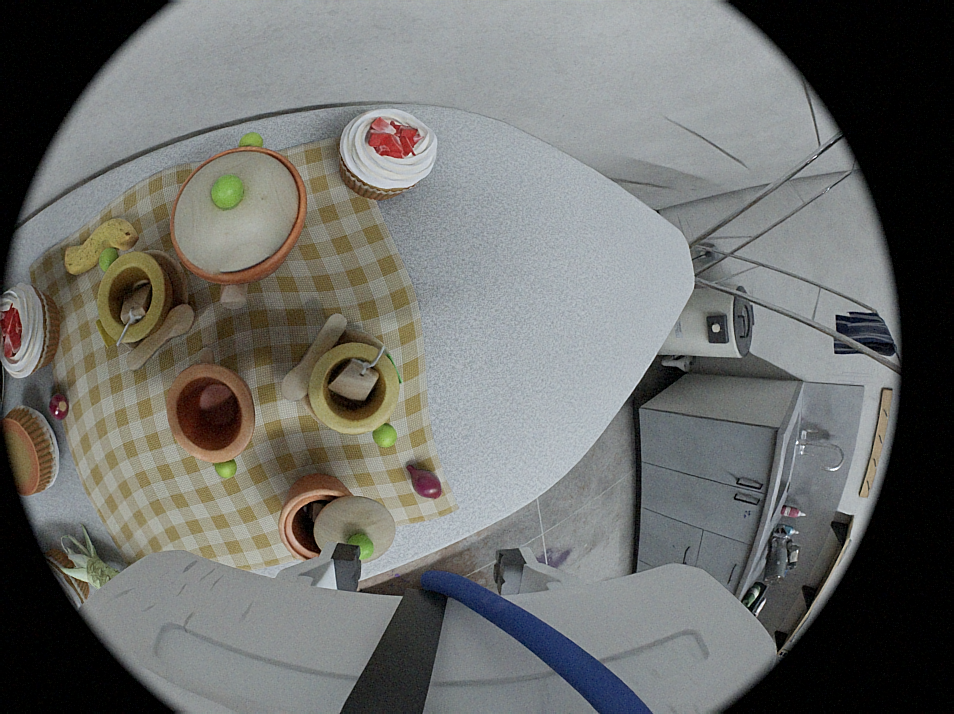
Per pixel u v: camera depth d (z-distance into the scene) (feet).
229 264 0.437
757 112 1.213
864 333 1.090
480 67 1.083
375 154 0.612
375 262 0.774
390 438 0.675
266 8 0.472
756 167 2.477
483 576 4.373
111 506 0.490
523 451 0.967
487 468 0.919
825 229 2.497
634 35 0.793
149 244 0.544
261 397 0.677
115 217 0.488
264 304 0.675
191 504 0.597
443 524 0.870
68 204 0.401
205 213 0.382
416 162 0.650
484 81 1.202
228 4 0.385
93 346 0.486
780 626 3.109
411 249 0.813
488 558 4.389
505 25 0.802
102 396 0.499
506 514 0.960
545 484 1.010
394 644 0.190
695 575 0.269
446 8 0.685
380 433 0.671
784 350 3.767
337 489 0.615
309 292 0.718
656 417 4.792
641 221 1.198
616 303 1.119
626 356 1.149
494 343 0.914
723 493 3.714
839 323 1.572
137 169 0.499
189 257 0.414
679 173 2.961
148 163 0.512
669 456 4.655
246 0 0.404
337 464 0.753
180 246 0.406
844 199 1.959
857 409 2.396
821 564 2.632
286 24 0.575
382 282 0.782
